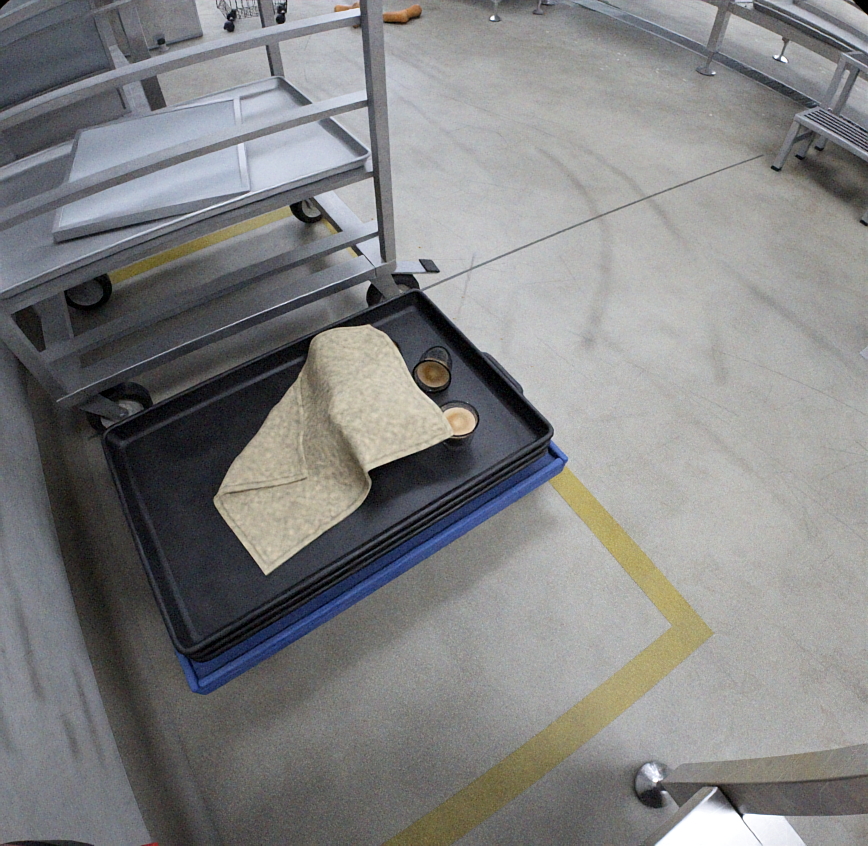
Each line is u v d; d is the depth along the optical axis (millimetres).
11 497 685
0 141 1243
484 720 745
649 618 827
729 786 467
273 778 698
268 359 870
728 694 757
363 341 834
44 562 691
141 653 788
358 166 889
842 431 1033
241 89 1068
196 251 1352
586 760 713
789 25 1721
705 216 1456
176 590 672
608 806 678
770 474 976
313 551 705
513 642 808
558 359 1137
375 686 771
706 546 895
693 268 1319
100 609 781
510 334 1179
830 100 1498
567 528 915
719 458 996
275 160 913
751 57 2294
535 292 1258
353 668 785
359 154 911
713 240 1391
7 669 485
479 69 2037
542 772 704
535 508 937
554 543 900
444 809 679
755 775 437
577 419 1047
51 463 878
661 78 2044
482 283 1276
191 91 1958
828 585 849
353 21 686
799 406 1069
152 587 643
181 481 764
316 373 823
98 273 755
